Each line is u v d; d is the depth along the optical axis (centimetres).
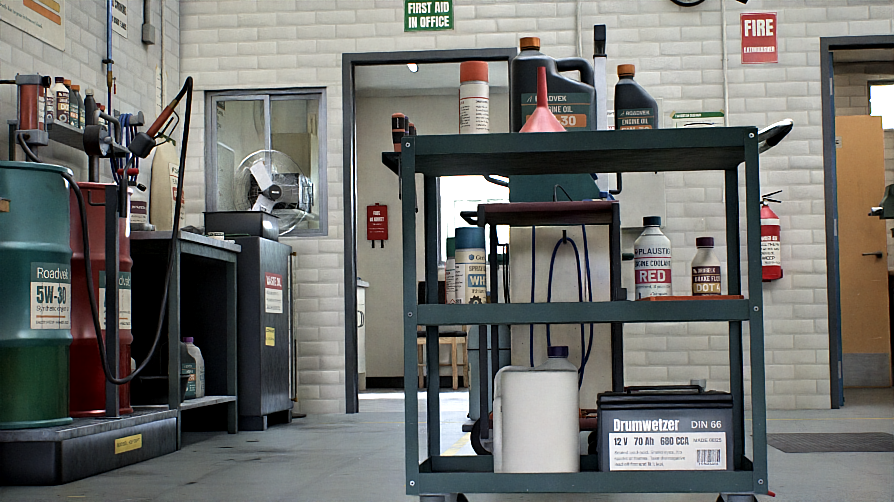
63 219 492.7
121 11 766.5
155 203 736.0
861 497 392.2
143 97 803.2
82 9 708.1
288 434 678.1
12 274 472.0
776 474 457.8
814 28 839.2
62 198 492.4
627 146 298.5
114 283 525.4
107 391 523.4
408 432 299.3
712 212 839.0
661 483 293.9
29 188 477.8
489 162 317.4
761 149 333.7
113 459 506.5
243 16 873.7
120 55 764.6
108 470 501.3
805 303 830.9
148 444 547.0
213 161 874.8
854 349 1100.1
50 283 482.9
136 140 525.6
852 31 836.9
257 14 872.9
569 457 305.3
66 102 631.3
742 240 836.4
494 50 856.9
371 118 1268.9
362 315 1198.4
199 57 875.1
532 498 401.1
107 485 453.6
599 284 515.4
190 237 607.2
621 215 827.5
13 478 456.2
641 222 826.2
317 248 861.1
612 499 395.9
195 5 877.0
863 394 1003.2
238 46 873.0
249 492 427.2
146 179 805.6
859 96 1164.4
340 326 857.1
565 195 518.4
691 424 301.2
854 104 1164.2
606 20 851.6
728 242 338.1
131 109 781.2
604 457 302.0
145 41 801.6
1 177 472.2
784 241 834.0
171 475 483.7
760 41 841.5
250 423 708.0
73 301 536.1
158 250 671.5
